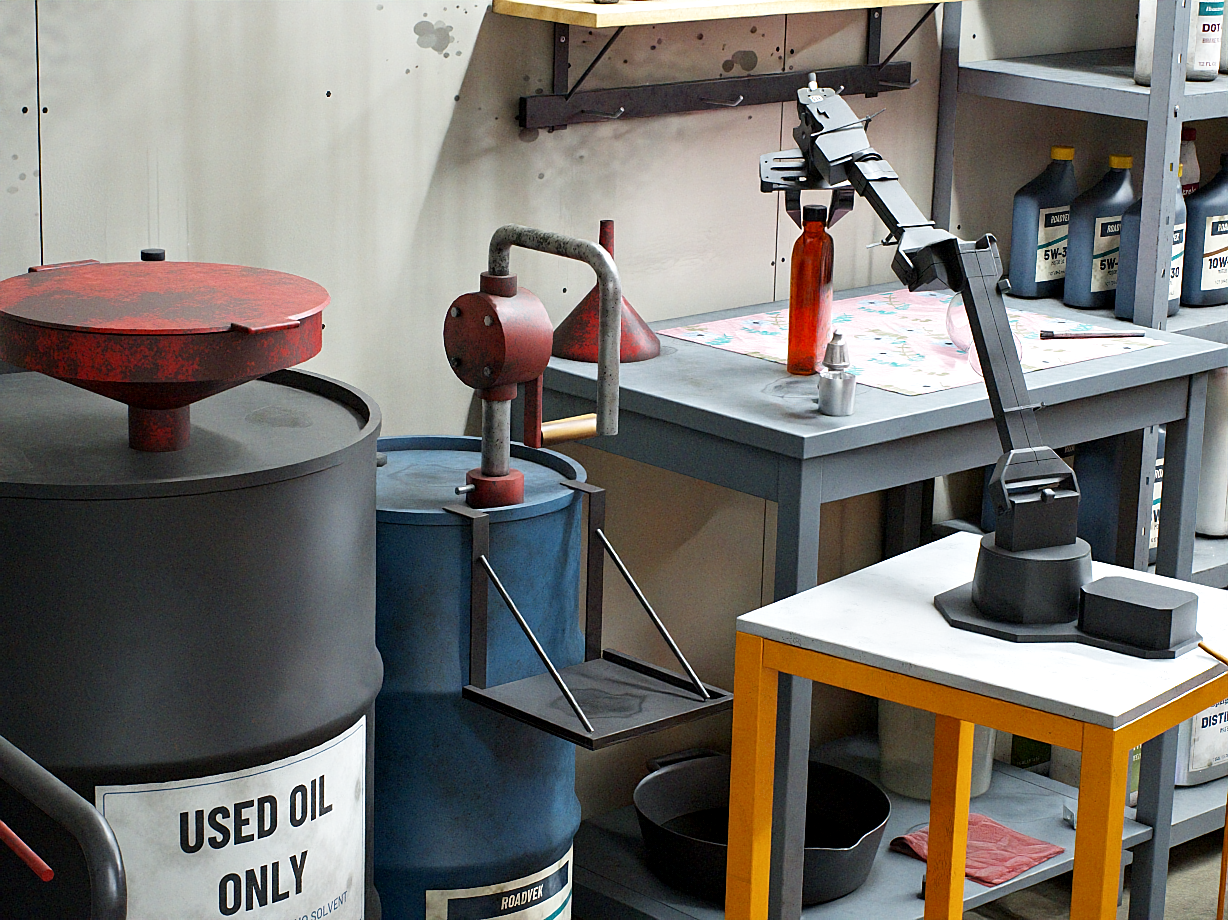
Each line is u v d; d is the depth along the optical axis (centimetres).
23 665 282.3
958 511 461.4
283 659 291.5
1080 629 321.7
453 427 385.2
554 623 346.0
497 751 343.9
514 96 380.6
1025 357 388.8
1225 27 431.5
